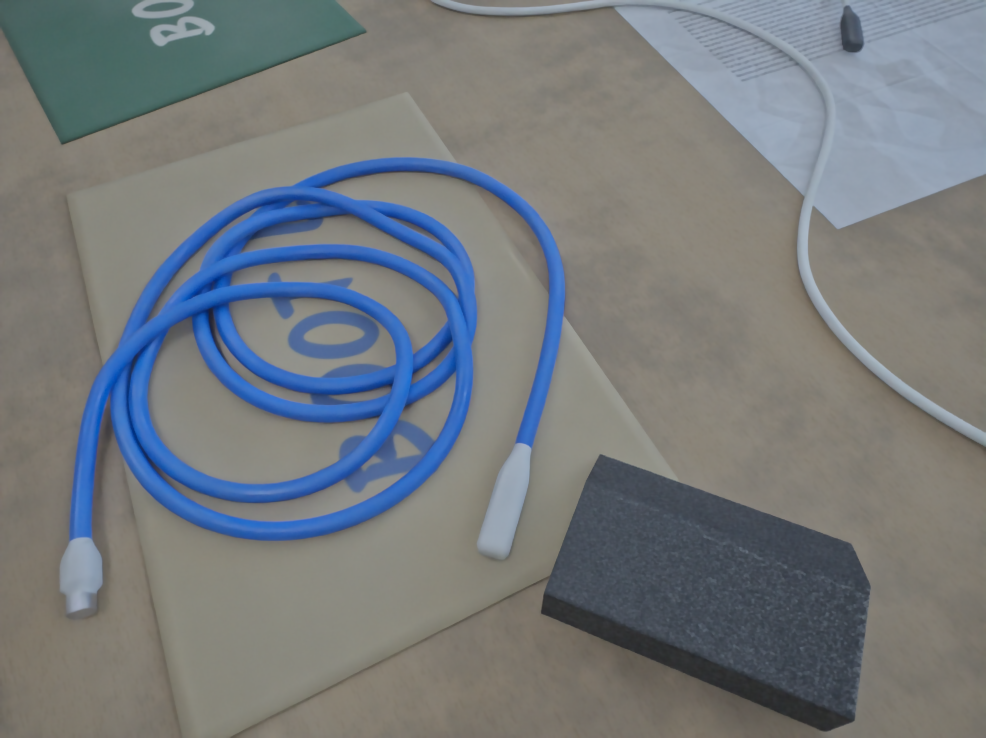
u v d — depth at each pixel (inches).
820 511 11.12
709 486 11.39
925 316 13.26
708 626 9.17
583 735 9.41
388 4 19.63
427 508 11.20
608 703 9.62
